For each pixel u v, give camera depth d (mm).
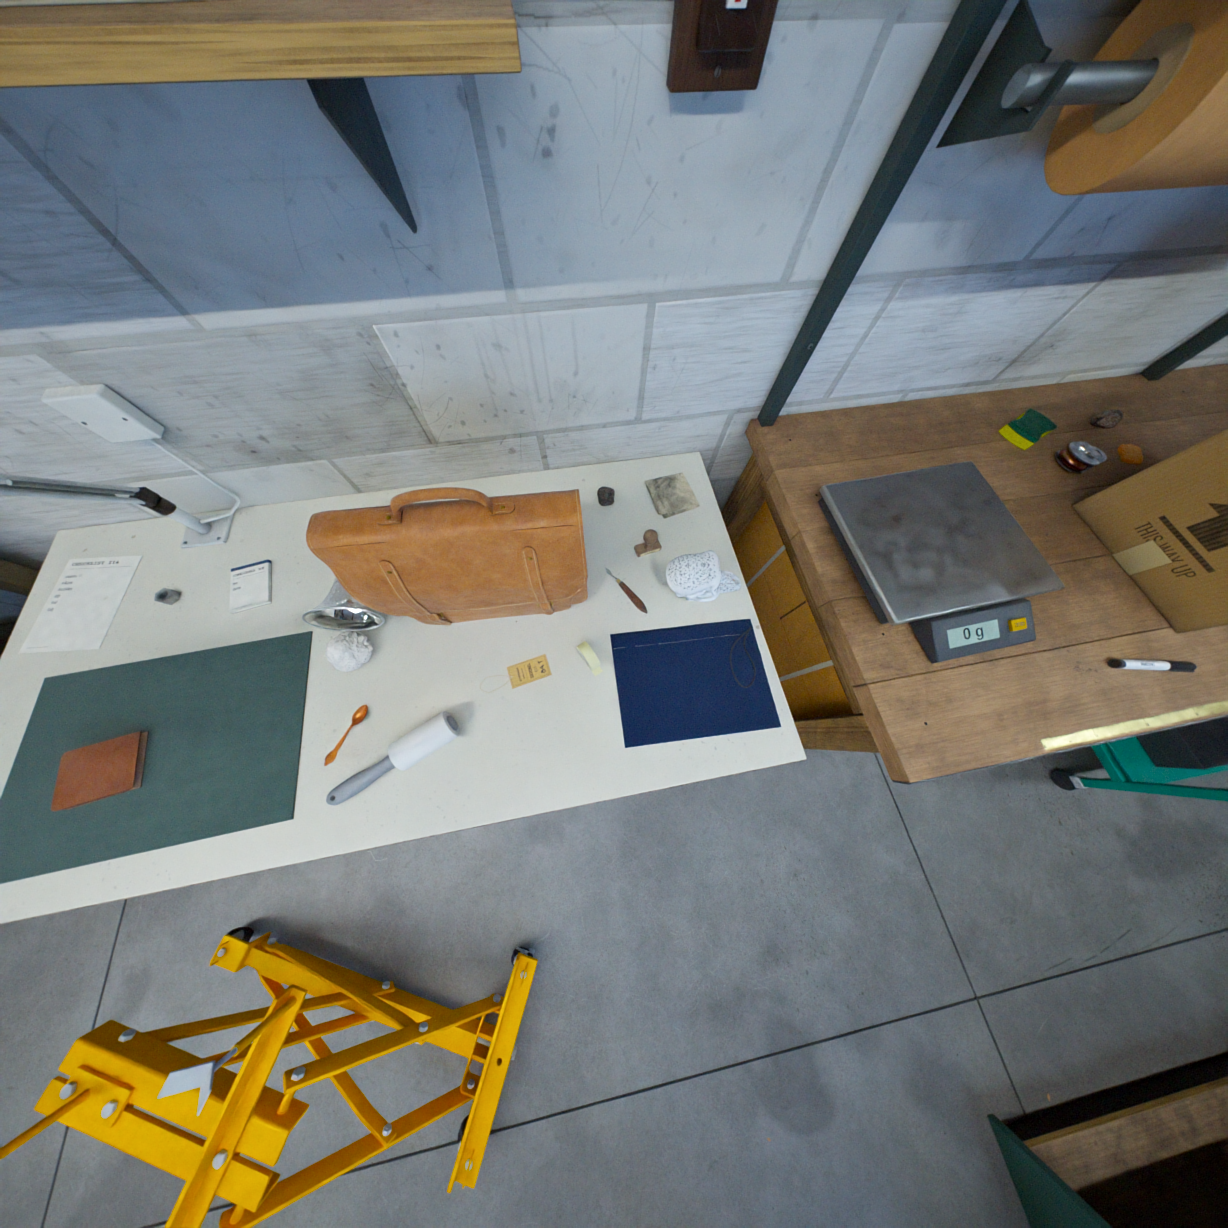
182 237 398
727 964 1125
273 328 490
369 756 593
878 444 766
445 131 363
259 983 1085
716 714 629
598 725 619
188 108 326
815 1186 959
